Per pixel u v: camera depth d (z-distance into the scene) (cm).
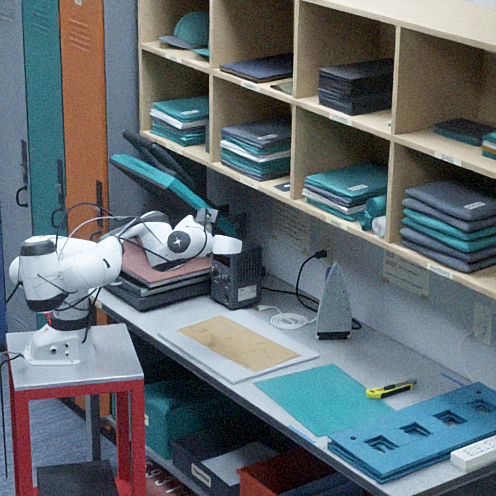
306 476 454.5
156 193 474.8
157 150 449.4
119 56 477.4
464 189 373.9
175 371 515.1
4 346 608.8
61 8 489.7
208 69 440.6
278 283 484.8
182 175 458.6
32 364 422.4
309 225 468.3
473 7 376.0
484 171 345.2
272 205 484.6
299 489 447.0
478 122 384.2
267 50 449.6
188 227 407.0
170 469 472.3
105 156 487.6
